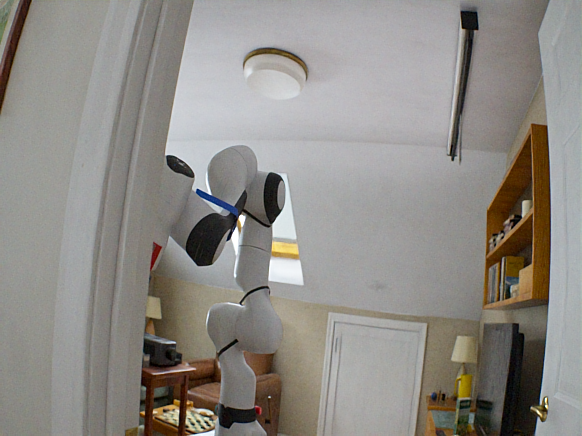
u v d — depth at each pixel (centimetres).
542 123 167.1
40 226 48.0
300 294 399.3
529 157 159.9
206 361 376.5
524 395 167.9
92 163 44.5
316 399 383.0
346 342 384.2
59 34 54.1
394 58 187.2
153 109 49.8
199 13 174.0
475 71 180.0
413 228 317.8
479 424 187.6
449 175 283.2
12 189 52.2
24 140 52.8
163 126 53.8
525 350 178.1
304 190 331.8
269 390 342.8
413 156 285.3
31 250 48.1
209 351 425.9
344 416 372.9
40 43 56.1
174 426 233.0
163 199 74.6
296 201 340.2
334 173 314.4
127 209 46.4
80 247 43.1
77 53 51.1
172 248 425.6
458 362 346.7
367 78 209.6
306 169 320.5
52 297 45.1
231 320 119.0
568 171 99.3
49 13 56.9
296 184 331.1
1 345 48.4
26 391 45.0
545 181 131.5
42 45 55.7
